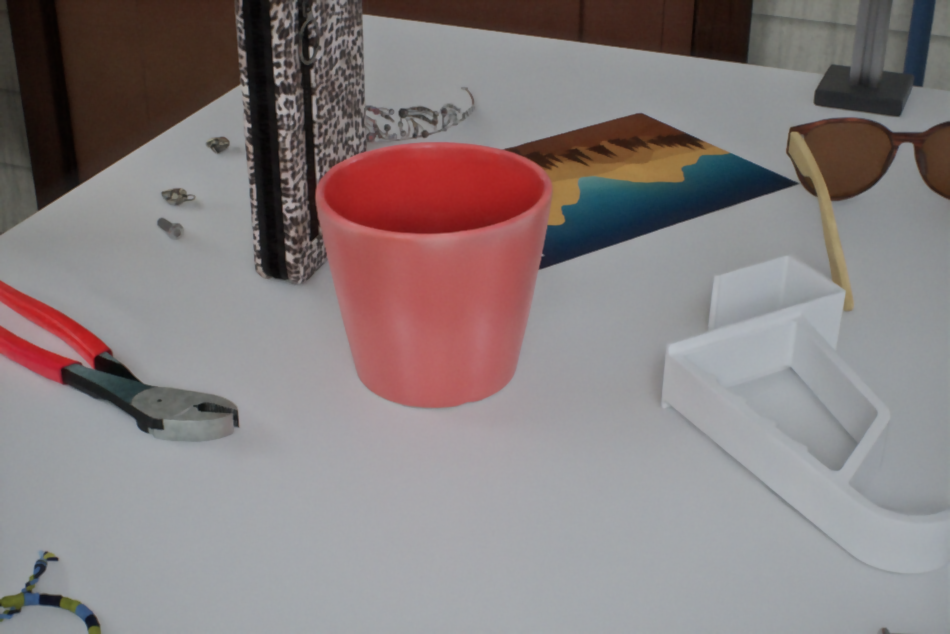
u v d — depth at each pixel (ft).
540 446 2.159
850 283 2.615
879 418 2.063
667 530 1.984
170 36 6.260
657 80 3.531
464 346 2.170
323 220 2.139
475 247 2.070
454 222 2.384
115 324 2.474
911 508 2.029
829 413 2.240
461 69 3.593
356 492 2.057
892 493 2.059
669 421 2.219
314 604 1.848
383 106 3.371
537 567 1.914
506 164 2.312
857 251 2.727
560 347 2.413
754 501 2.042
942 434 2.191
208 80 6.289
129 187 2.969
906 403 2.266
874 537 1.892
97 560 1.922
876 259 2.698
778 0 5.224
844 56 5.226
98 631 1.783
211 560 1.924
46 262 2.675
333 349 2.404
